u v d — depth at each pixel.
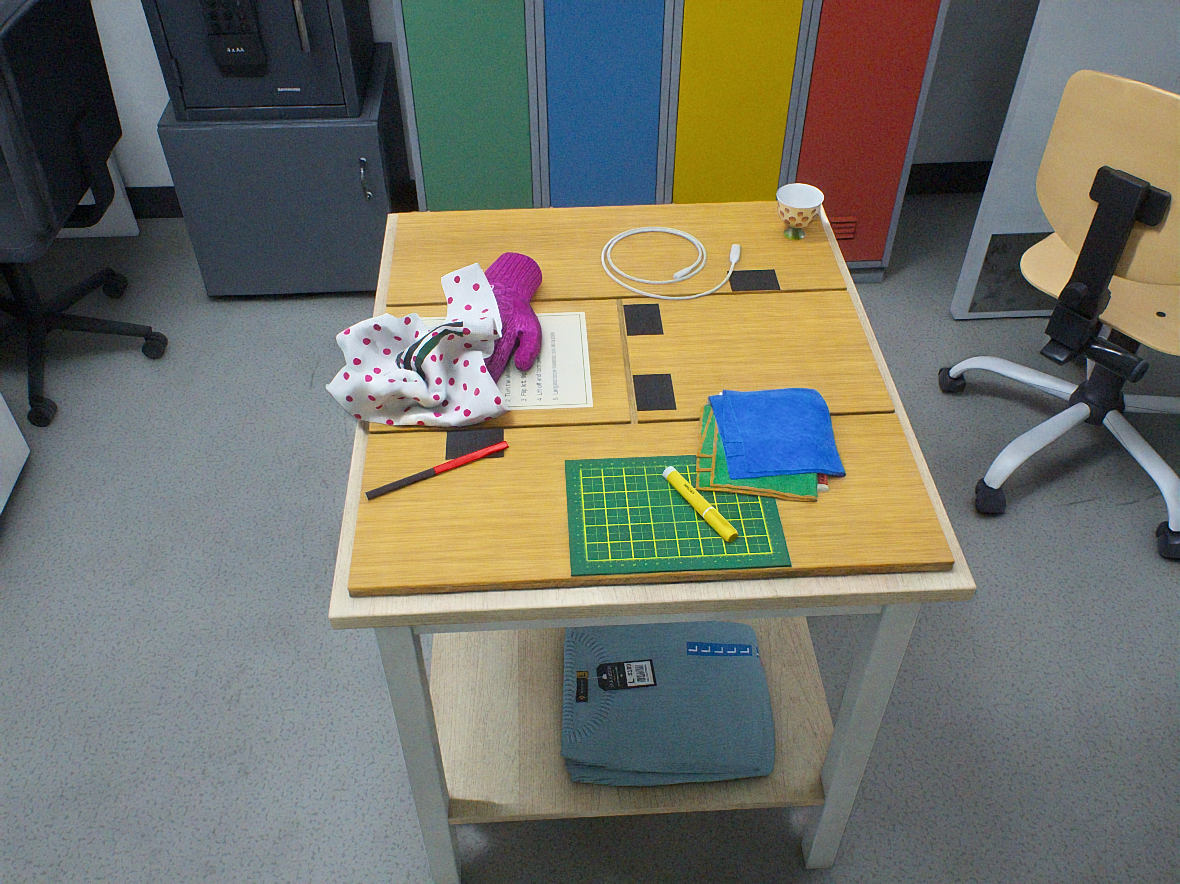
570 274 1.562
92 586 2.119
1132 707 1.915
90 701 1.929
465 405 1.314
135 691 1.944
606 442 1.305
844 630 2.036
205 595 2.101
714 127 2.499
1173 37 2.239
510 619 1.156
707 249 1.608
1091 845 1.731
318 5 2.299
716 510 1.199
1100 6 2.184
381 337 1.377
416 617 1.144
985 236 2.553
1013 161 2.418
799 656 1.733
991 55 2.894
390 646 1.236
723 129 2.504
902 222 3.066
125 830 1.754
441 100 2.417
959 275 2.876
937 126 3.030
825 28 2.352
